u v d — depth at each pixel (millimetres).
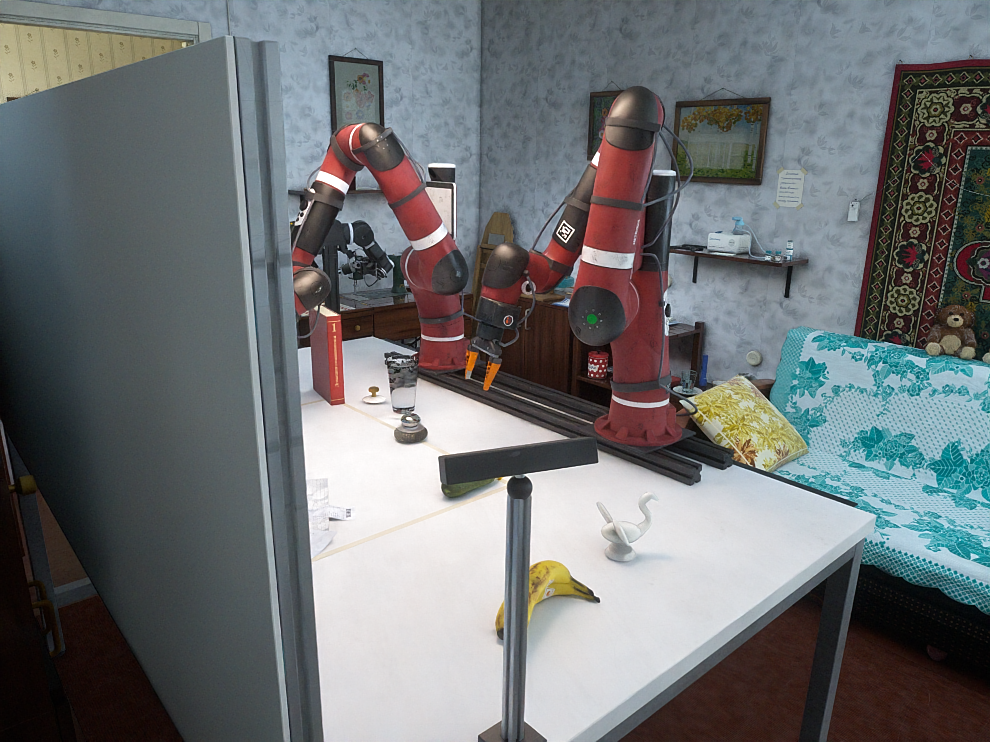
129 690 2101
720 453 1635
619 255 1417
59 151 817
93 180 723
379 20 4042
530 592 1056
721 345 3604
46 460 1348
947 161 2703
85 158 733
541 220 4401
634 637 1059
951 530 2253
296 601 567
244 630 606
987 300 2685
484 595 1156
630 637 1059
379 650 1021
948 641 2184
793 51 3077
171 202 555
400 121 4278
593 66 3897
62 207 856
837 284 3113
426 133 4416
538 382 4131
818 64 3008
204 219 508
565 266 1634
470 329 4264
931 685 2177
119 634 2346
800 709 2076
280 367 513
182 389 617
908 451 2707
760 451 2624
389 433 1824
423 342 2256
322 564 1234
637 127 1351
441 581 1192
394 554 1270
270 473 519
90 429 963
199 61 466
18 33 4334
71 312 922
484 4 4443
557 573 1120
